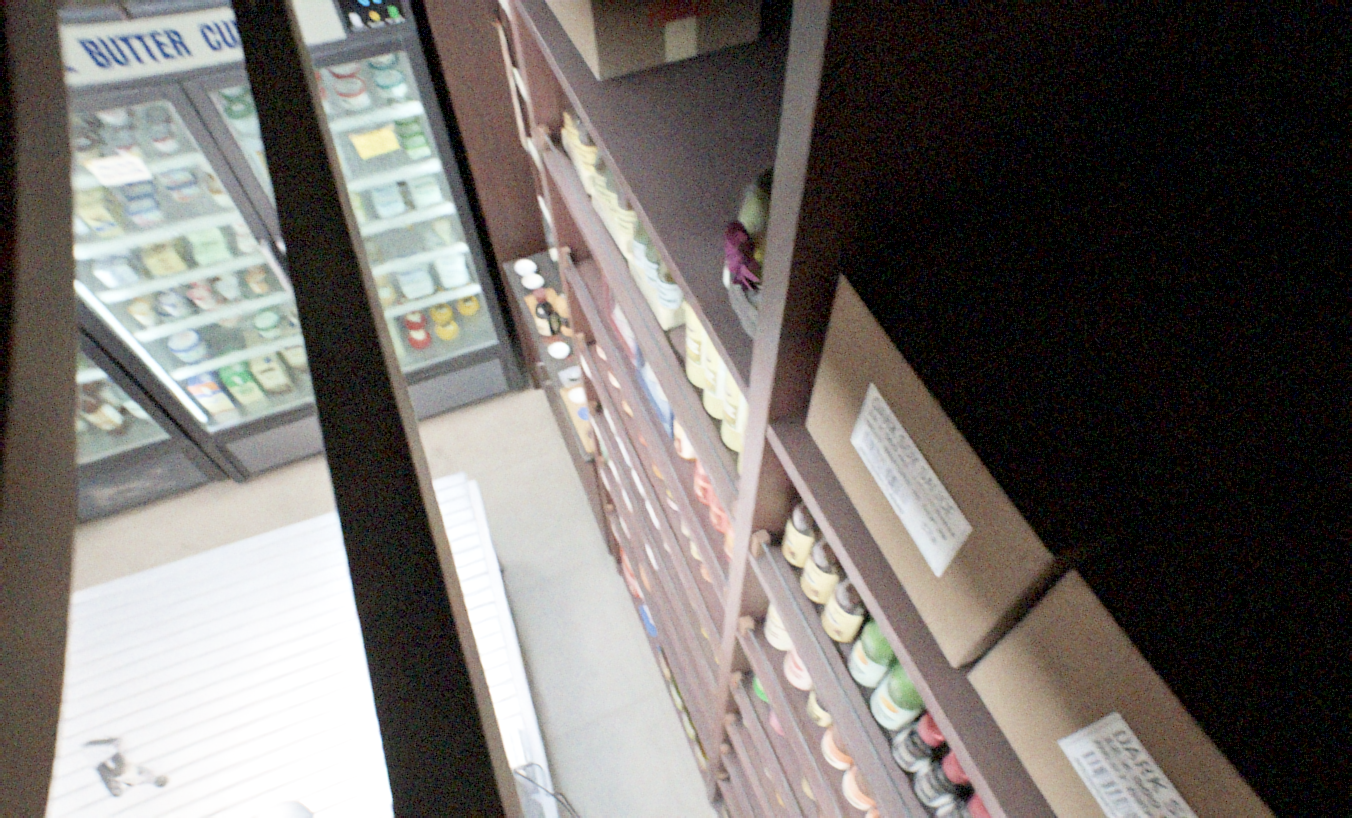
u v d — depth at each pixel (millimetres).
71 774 2197
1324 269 650
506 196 2891
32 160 506
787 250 604
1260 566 466
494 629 2383
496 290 3971
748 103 1101
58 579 372
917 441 579
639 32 1102
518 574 3274
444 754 398
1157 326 571
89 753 2199
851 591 859
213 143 2331
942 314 581
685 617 1874
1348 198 622
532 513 3437
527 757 2177
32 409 401
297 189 649
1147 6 553
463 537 2569
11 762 318
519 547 3344
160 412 3055
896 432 603
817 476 754
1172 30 583
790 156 549
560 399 2708
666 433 1516
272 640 2375
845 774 1168
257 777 2171
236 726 2237
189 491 3522
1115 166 689
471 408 3767
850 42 471
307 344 554
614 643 3103
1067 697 518
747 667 1505
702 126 1073
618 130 1069
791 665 1186
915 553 643
